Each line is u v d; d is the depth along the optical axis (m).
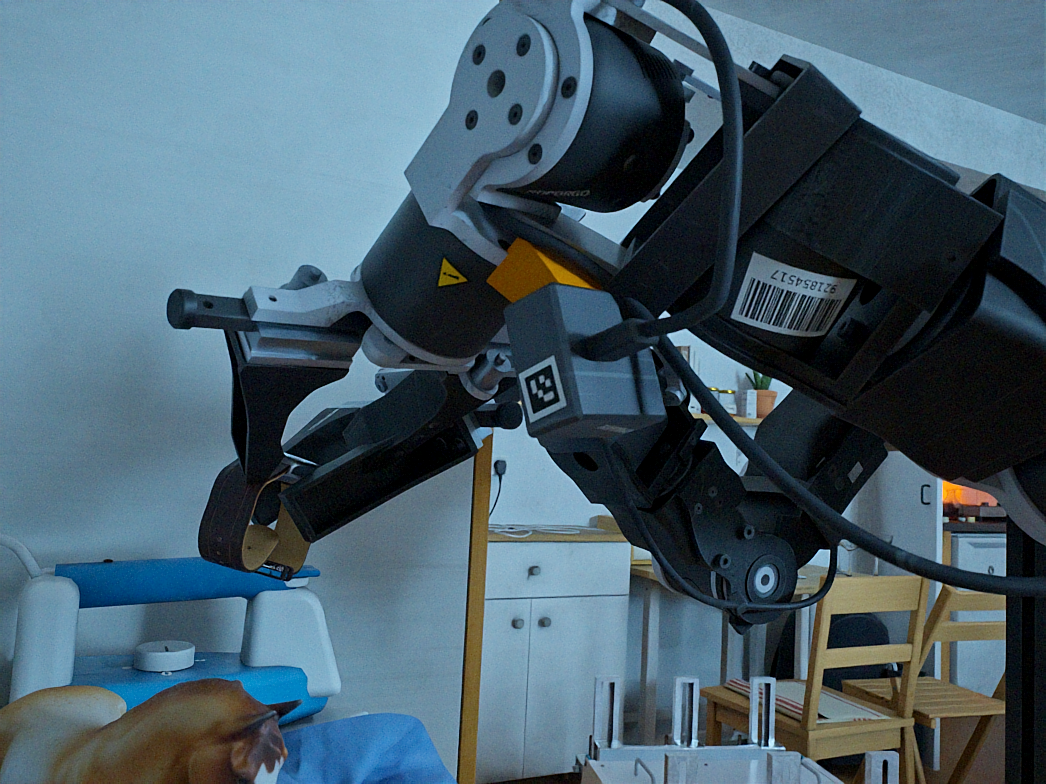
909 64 2.935
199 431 0.687
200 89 0.700
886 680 2.629
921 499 3.222
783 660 3.257
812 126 0.229
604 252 0.281
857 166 0.232
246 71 0.717
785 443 0.600
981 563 4.034
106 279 0.662
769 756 1.435
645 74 0.252
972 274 0.249
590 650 2.642
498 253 0.273
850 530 0.226
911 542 3.355
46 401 0.640
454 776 0.770
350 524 0.738
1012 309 0.232
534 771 2.537
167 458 0.675
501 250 0.272
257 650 0.591
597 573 2.666
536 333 0.250
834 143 0.233
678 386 0.510
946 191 0.235
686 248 0.252
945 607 2.223
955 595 2.229
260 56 0.723
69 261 0.651
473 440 0.391
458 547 0.782
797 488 0.232
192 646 0.585
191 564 0.583
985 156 3.202
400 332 0.298
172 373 0.680
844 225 0.239
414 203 0.283
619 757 1.814
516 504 2.937
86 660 0.583
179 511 0.677
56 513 0.639
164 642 0.592
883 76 2.974
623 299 0.264
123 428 0.662
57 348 0.645
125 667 0.569
